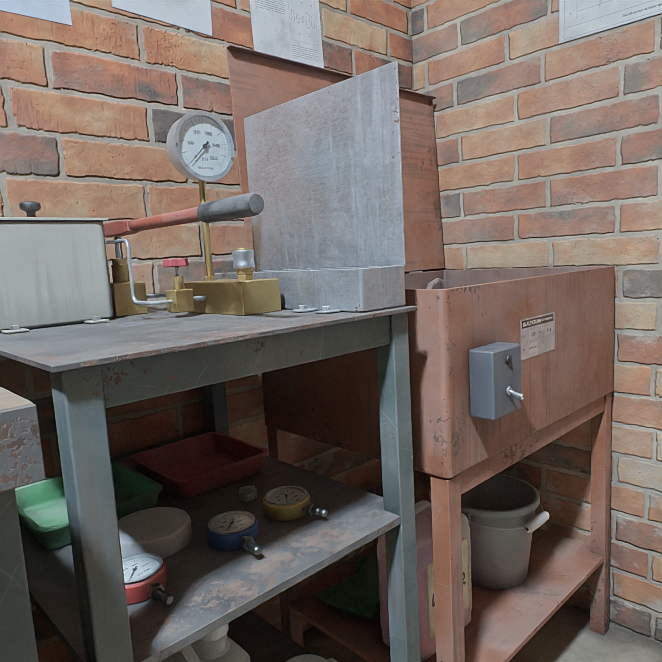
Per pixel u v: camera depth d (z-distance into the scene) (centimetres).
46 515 89.0
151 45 109.9
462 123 156.0
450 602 90.7
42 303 79.0
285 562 71.7
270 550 74.9
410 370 89.7
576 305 115.9
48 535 77.0
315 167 91.1
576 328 116.6
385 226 82.1
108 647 52.7
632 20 122.4
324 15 140.3
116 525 52.6
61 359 50.1
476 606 120.6
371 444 98.4
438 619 93.1
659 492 131.5
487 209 153.9
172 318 83.2
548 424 110.1
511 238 149.9
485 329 91.9
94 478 50.9
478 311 90.1
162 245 113.9
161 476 93.8
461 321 86.9
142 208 110.6
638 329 130.1
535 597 122.5
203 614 62.1
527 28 139.5
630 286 130.1
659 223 124.1
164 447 108.3
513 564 124.7
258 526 81.9
